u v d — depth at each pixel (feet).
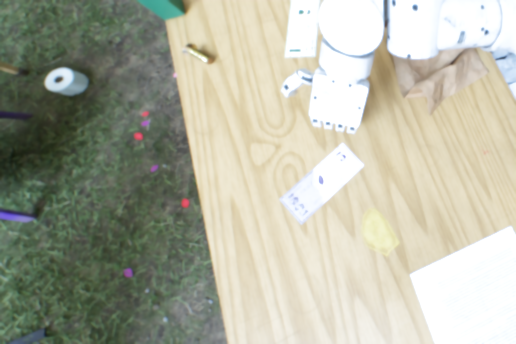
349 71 1.185
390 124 1.806
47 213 4.221
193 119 1.752
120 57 5.004
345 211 1.639
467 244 1.619
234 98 1.805
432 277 1.558
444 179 1.721
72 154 4.478
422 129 1.807
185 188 4.420
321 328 1.466
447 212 1.665
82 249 4.107
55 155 4.468
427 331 1.485
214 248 1.550
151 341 3.829
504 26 1.256
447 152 1.771
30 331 3.760
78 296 3.937
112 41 5.086
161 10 1.865
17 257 4.037
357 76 1.222
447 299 1.530
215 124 1.750
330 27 1.049
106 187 4.367
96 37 5.093
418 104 1.855
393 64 1.931
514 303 1.540
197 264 4.123
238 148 1.714
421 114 1.836
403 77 1.860
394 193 1.682
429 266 1.573
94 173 4.418
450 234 1.631
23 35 5.035
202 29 1.938
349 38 1.087
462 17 1.172
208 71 1.850
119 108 4.737
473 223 1.655
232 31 1.944
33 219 4.189
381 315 1.496
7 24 5.076
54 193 4.306
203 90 1.810
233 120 1.763
